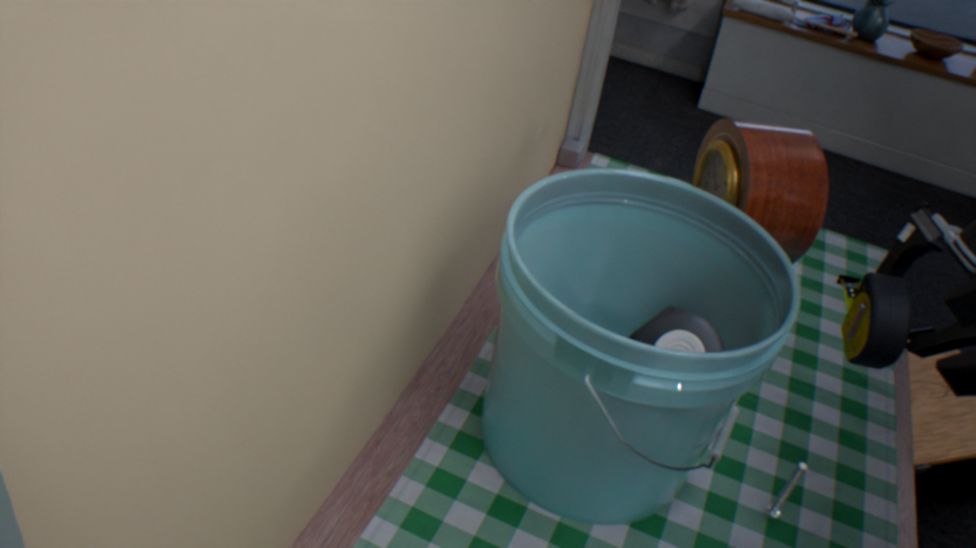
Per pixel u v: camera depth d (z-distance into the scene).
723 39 3.041
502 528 0.846
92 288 0.405
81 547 0.477
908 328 0.695
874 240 2.450
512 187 1.184
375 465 0.926
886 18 2.682
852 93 2.801
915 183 2.743
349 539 0.846
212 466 0.599
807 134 0.930
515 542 0.830
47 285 0.375
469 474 0.908
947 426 1.562
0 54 0.306
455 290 1.078
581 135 1.445
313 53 0.519
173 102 0.411
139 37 0.372
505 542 0.831
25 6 0.309
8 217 0.339
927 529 1.555
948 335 0.660
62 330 0.395
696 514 0.839
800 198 0.896
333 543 0.842
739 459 0.897
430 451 0.939
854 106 2.816
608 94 3.317
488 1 0.800
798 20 2.865
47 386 0.399
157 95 0.398
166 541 0.576
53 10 0.322
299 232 0.589
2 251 0.343
